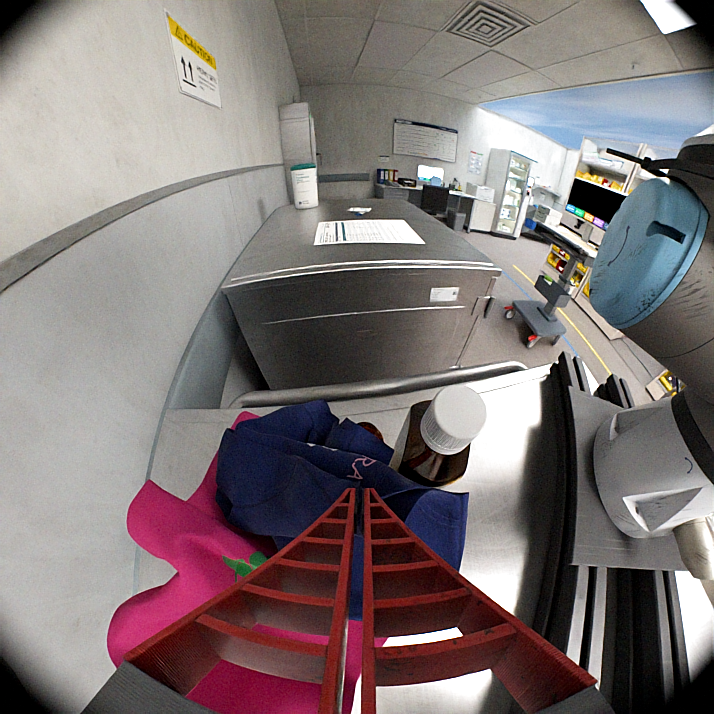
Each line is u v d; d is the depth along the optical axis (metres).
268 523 0.109
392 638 0.074
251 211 0.724
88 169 0.089
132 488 0.159
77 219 0.098
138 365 0.224
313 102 2.133
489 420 0.204
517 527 0.125
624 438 0.088
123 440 0.171
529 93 1.098
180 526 0.079
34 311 0.069
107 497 0.117
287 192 1.477
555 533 0.104
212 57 0.192
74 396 0.111
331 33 0.727
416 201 3.676
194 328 0.390
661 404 0.067
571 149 2.206
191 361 0.344
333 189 3.451
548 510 0.127
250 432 0.161
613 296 0.059
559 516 0.112
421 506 0.109
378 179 3.241
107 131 0.089
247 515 0.120
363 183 3.416
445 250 0.493
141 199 0.190
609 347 1.581
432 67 1.215
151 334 0.258
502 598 0.083
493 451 0.181
